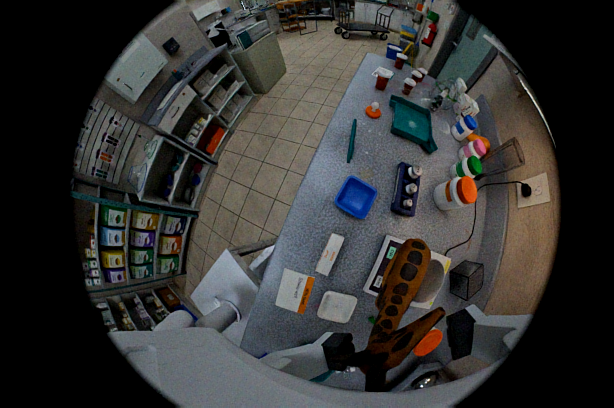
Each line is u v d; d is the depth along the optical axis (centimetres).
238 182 135.6
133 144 51.3
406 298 8.8
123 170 48.2
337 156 34.1
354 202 31.8
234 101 130.6
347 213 31.9
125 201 52.1
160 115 53.9
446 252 26.7
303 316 29.0
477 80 23.5
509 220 15.9
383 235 30.3
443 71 66.3
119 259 37.9
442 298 25.1
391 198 31.3
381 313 8.1
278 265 31.6
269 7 115.7
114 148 31.9
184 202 126.5
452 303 24.0
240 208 131.0
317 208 32.7
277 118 143.3
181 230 117.0
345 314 27.2
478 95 26.9
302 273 30.8
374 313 27.3
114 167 36.9
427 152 31.9
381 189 31.9
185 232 121.0
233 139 145.9
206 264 126.3
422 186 30.8
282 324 29.0
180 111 69.7
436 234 28.6
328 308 28.6
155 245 81.1
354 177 30.7
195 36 41.3
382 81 37.3
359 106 36.0
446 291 25.3
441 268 22.4
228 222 130.3
